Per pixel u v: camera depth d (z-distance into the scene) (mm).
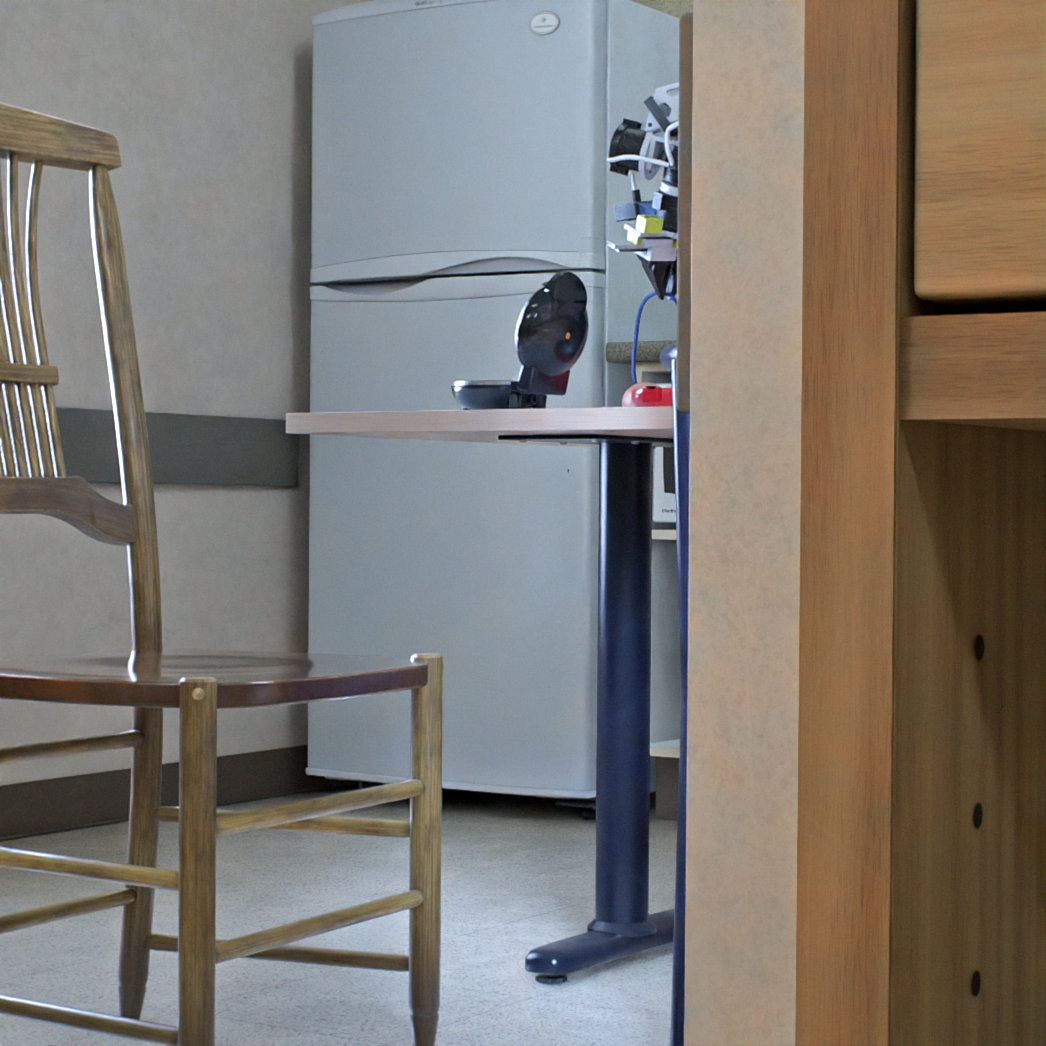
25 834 4288
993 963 459
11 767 4267
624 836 3151
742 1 782
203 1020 2235
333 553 4835
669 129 3202
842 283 420
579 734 4534
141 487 2756
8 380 2652
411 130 4710
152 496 2766
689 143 806
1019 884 470
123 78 4498
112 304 2790
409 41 4712
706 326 789
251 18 4821
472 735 4639
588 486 4528
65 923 3426
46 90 4322
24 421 2670
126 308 2796
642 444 3153
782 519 775
